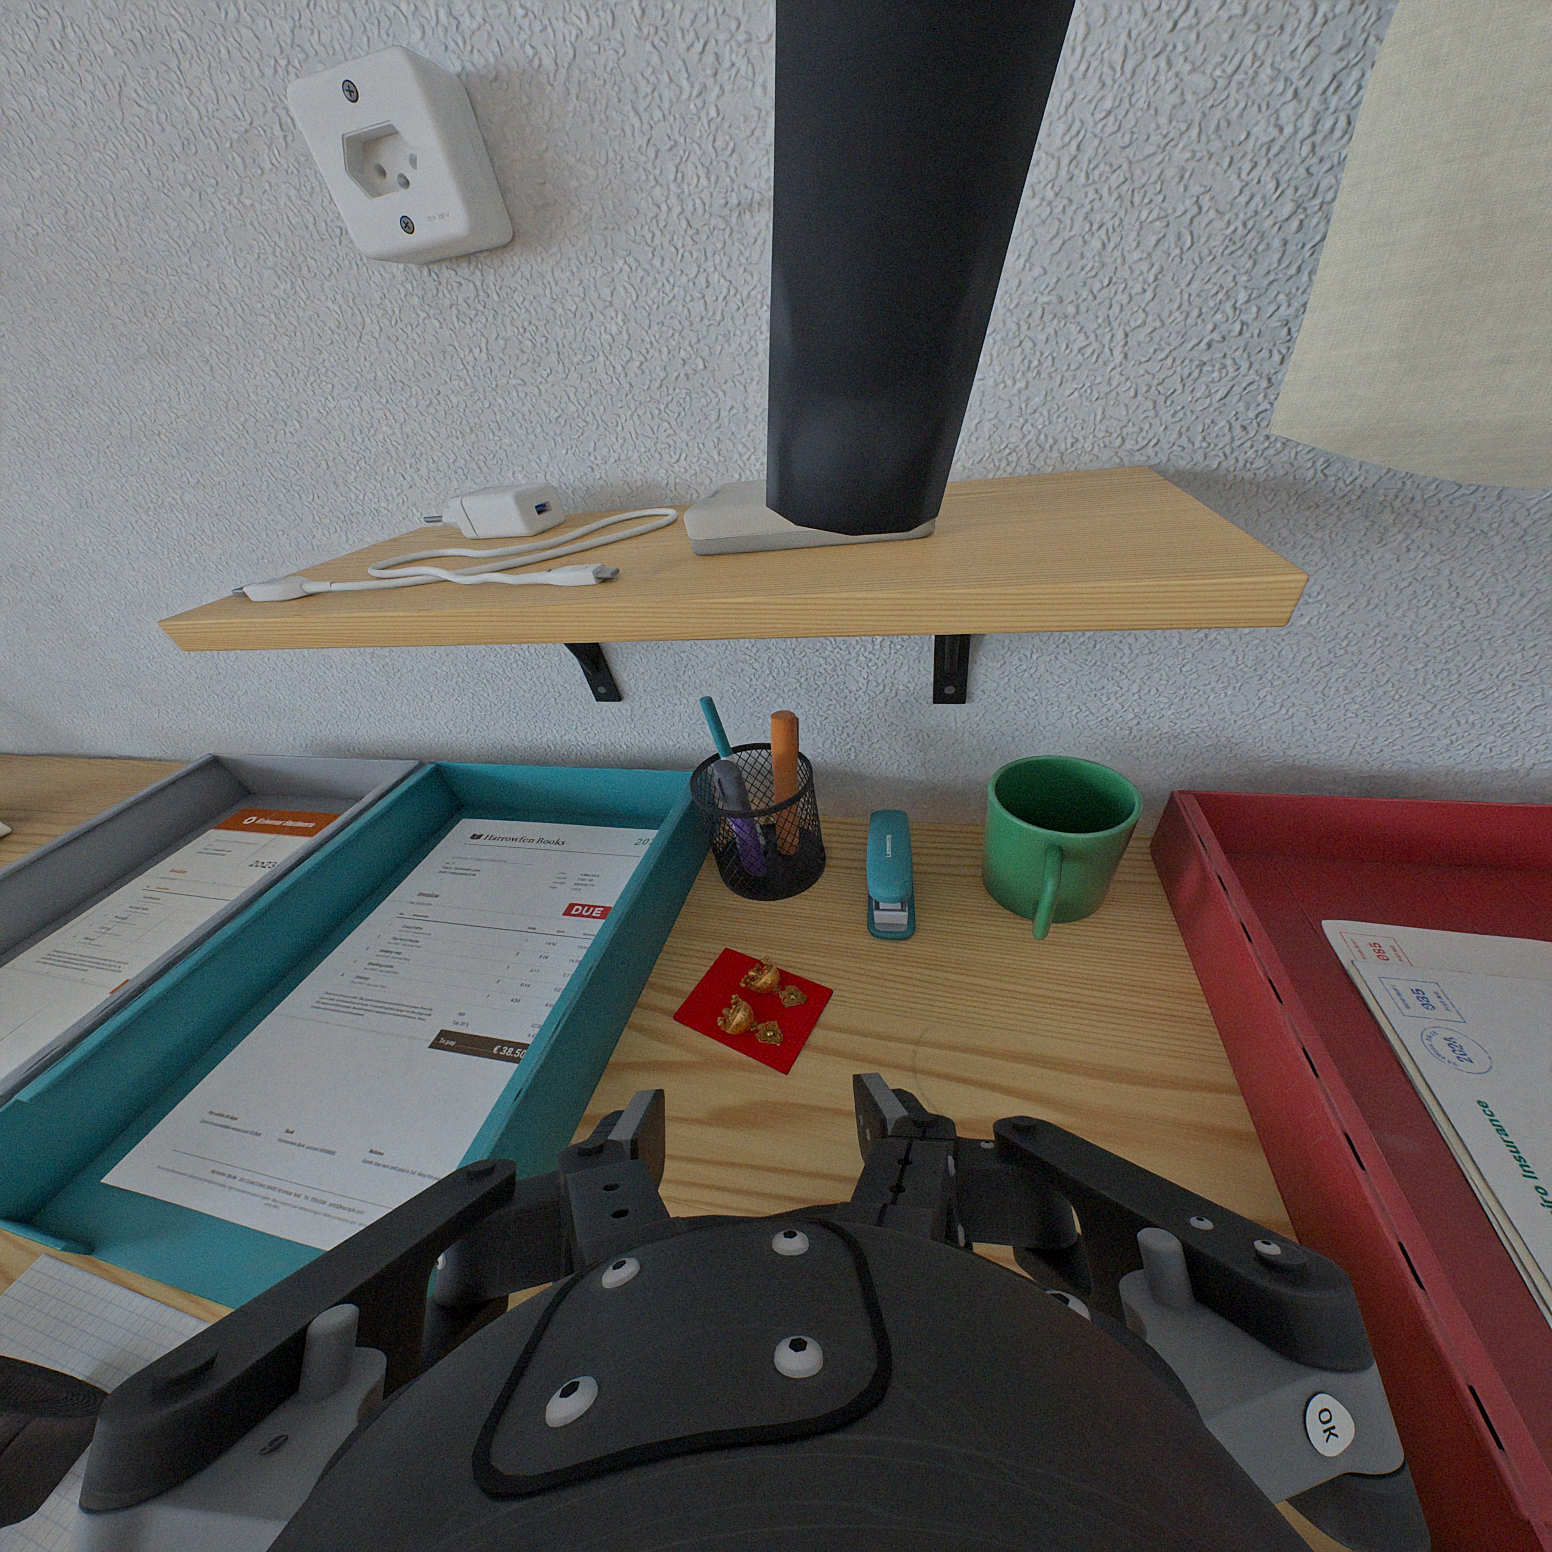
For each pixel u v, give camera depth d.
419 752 0.583
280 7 0.246
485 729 0.538
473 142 0.255
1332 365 0.195
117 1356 0.243
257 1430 0.063
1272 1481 0.058
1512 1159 0.236
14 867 0.451
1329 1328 0.064
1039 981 0.333
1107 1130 0.268
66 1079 0.299
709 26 0.225
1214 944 0.305
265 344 0.342
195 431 0.391
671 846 0.392
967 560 0.200
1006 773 0.362
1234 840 0.381
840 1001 0.338
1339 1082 0.221
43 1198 0.293
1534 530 0.278
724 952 0.373
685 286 0.282
